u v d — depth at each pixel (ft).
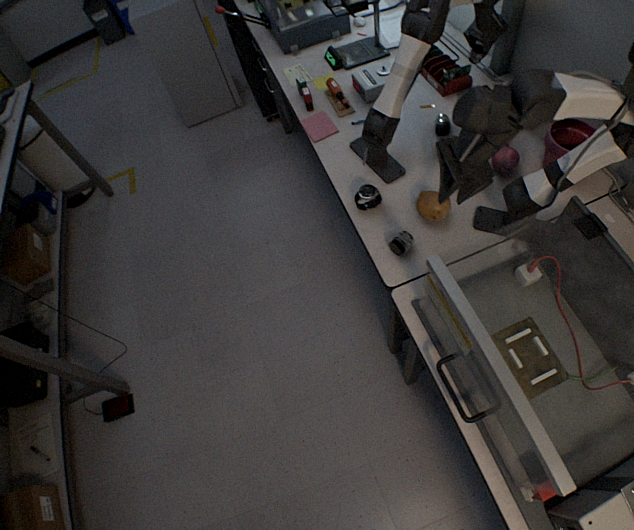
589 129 2.925
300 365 5.682
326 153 3.704
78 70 11.559
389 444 4.971
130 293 6.785
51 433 4.993
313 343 5.821
